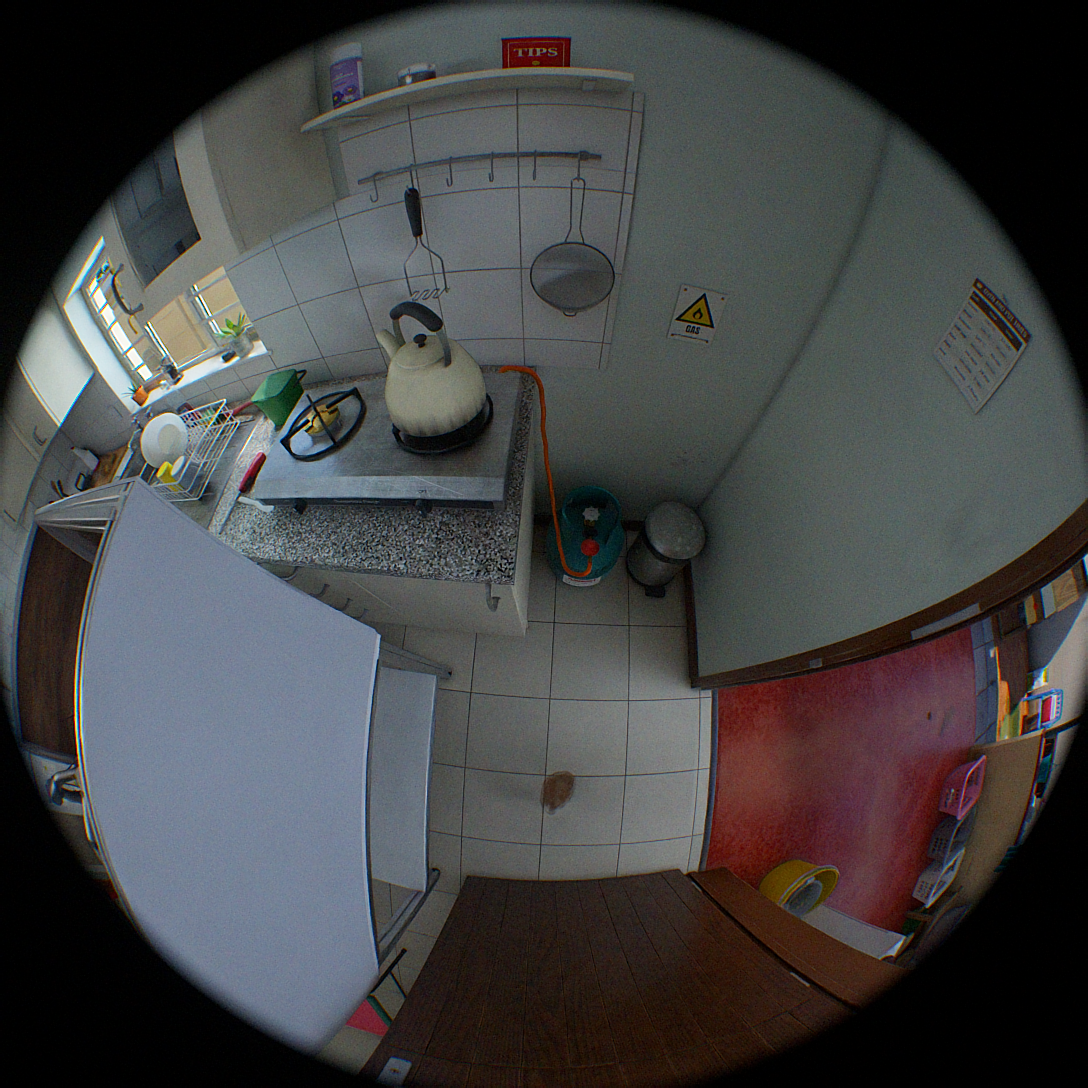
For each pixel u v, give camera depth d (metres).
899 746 1.103
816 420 0.661
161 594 0.190
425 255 0.551
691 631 1.424
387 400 0.547
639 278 0.601
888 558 0.448
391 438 0.642
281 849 0.272
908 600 0.386
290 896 0.235
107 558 0.122
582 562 1.256
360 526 0.655
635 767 1.231
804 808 1.063
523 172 0.381
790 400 0.761
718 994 0.209
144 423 0.825
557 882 0.984
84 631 0.094
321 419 0.623
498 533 0.650
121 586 0.138
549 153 0.322
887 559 0.451
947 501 0.295
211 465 0.722
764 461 0.929
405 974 0.657
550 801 1.172
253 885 0.180
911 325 0.285
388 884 0.946
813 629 0.670
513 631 1.231
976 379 0.173
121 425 0.768
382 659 0.754
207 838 0.155
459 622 1.155
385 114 0.203
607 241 0.521
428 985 0.304
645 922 0.640
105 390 0.526
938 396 0.276
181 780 0.159
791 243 0.413
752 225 0.410
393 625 1.472
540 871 1.029
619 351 0.801
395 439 0.623
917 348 0.292
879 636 0.448
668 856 1.040
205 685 0.237
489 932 0.608
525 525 1.028
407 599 0.923
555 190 0.419
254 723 0.307
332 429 0.661
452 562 0.625
